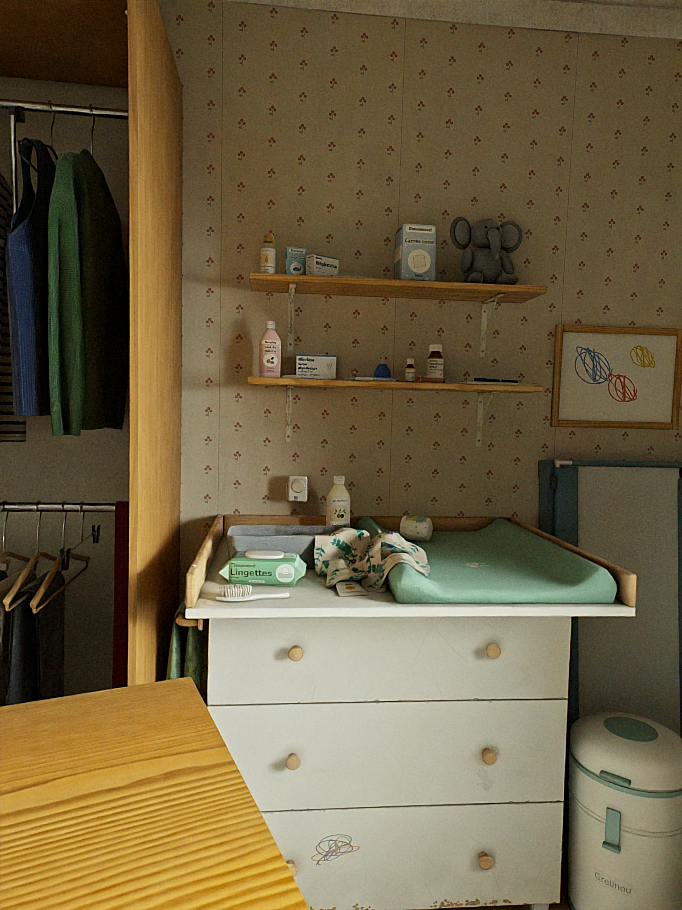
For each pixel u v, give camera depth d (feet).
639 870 5.146
